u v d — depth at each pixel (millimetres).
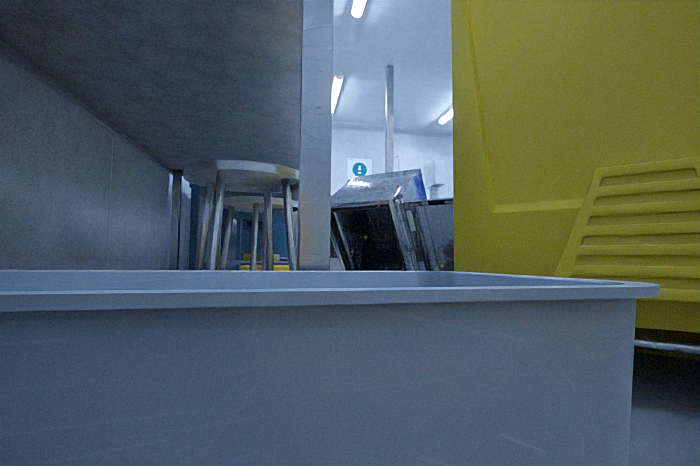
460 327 134
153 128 1425
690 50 698
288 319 118
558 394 145
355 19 3617
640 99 739
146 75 1013
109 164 1402
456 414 134
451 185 6926
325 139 469
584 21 800
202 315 112
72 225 1171
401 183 2402
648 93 732
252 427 115
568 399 146
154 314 108
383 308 127
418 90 5107
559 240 794
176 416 110
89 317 104
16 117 923
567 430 146
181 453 110
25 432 100
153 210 1862
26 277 264
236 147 1656
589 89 790
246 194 2396
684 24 704
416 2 3372
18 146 932
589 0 796
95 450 104
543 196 834
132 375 107
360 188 2544
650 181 712
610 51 770
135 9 745
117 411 106
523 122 864
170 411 109
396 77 4751
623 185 731
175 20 778
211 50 889
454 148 937
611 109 766
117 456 106
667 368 952
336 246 2590
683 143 699
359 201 2322
